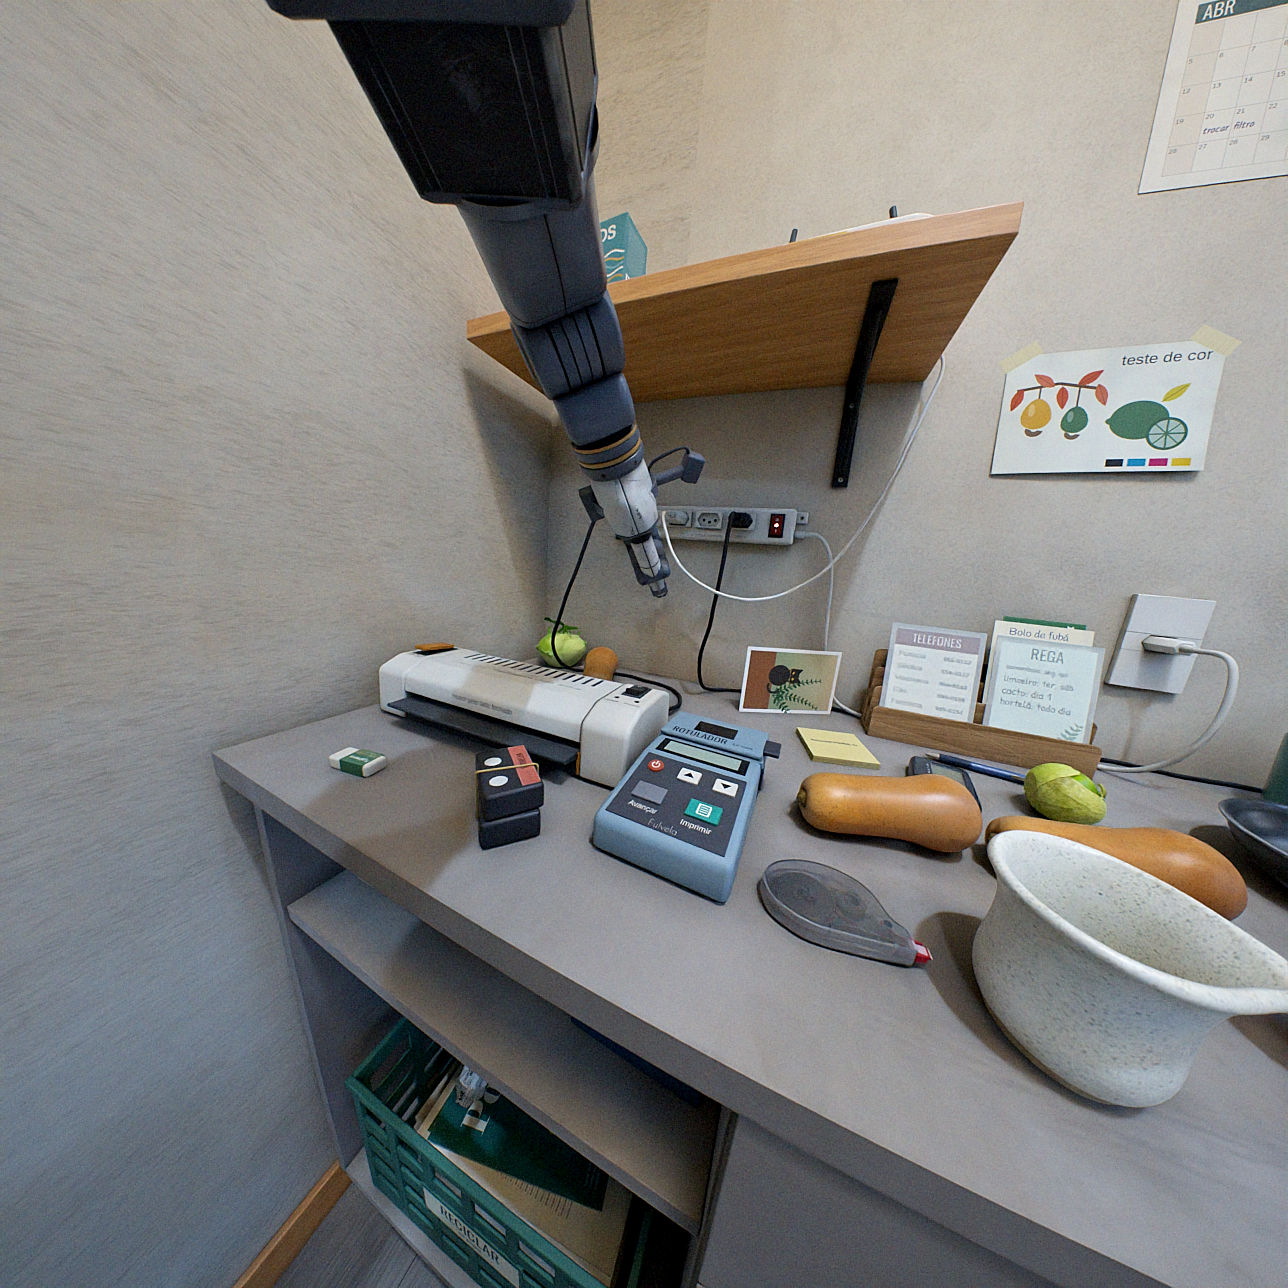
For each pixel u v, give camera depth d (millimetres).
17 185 188
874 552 512
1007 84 377
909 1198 115
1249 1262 91
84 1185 260
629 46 519
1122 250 367
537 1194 396
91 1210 264
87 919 255
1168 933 138
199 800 310
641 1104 243
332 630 394
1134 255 364
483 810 241
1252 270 333
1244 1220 99
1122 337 380
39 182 194
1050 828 229
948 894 226
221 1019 339
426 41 92
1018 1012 140
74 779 244
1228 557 375
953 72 392
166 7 218
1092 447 403
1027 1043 138
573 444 297
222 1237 351
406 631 476
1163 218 351
